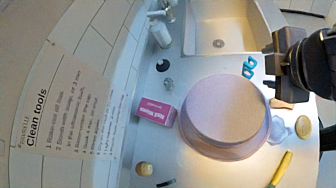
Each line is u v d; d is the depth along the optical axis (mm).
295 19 1228
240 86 280
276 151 281
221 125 266
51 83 201
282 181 237
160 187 358
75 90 254
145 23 534
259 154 299
